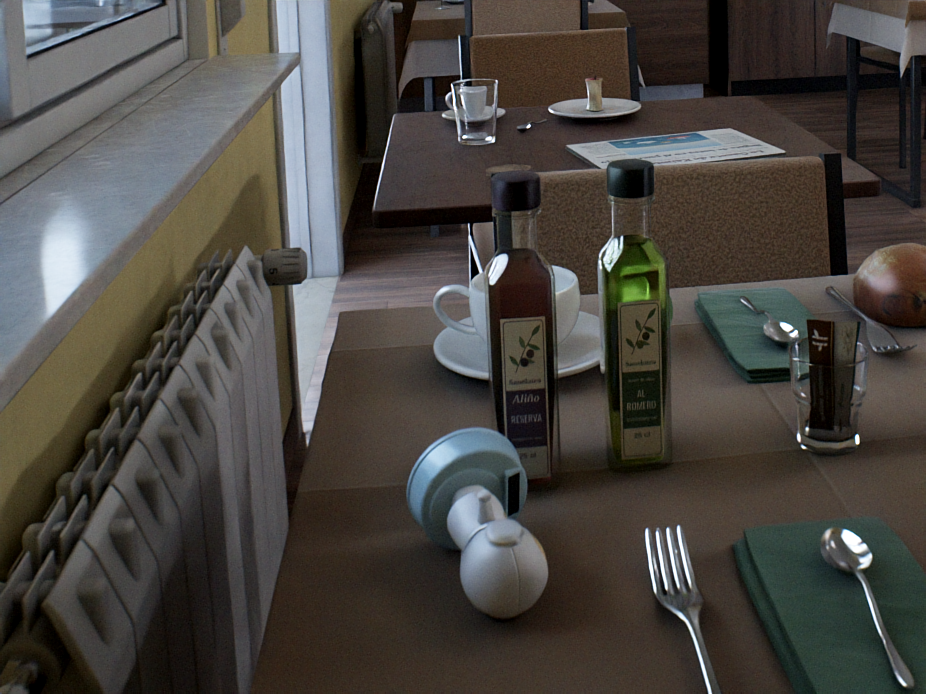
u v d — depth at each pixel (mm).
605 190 1271
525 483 704
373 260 3702
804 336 1000
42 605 718
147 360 1126
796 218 1296
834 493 755
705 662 572
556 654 597
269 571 1372
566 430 859
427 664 590
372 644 607
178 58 1691
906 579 634
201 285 1378
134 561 835
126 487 887
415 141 1933
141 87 1478
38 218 865
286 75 1655
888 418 862
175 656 911
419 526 728
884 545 670
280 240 2407
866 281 1064
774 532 690
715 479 779
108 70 1391
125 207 894
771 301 1089
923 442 821
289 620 629
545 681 575
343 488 778
